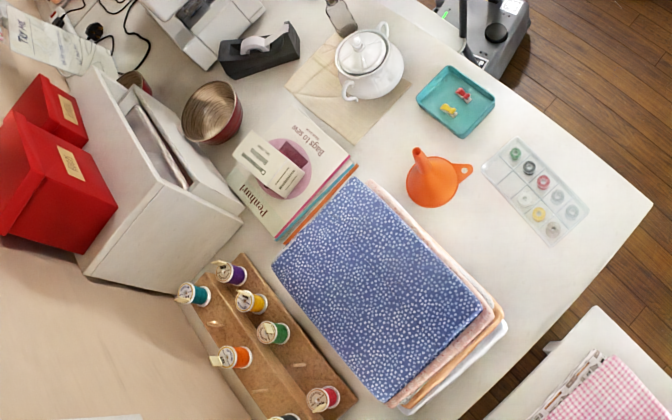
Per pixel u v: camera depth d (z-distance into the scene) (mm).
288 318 659
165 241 642
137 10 1080
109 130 628
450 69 691
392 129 708
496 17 1362
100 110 653
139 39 1029
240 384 666
